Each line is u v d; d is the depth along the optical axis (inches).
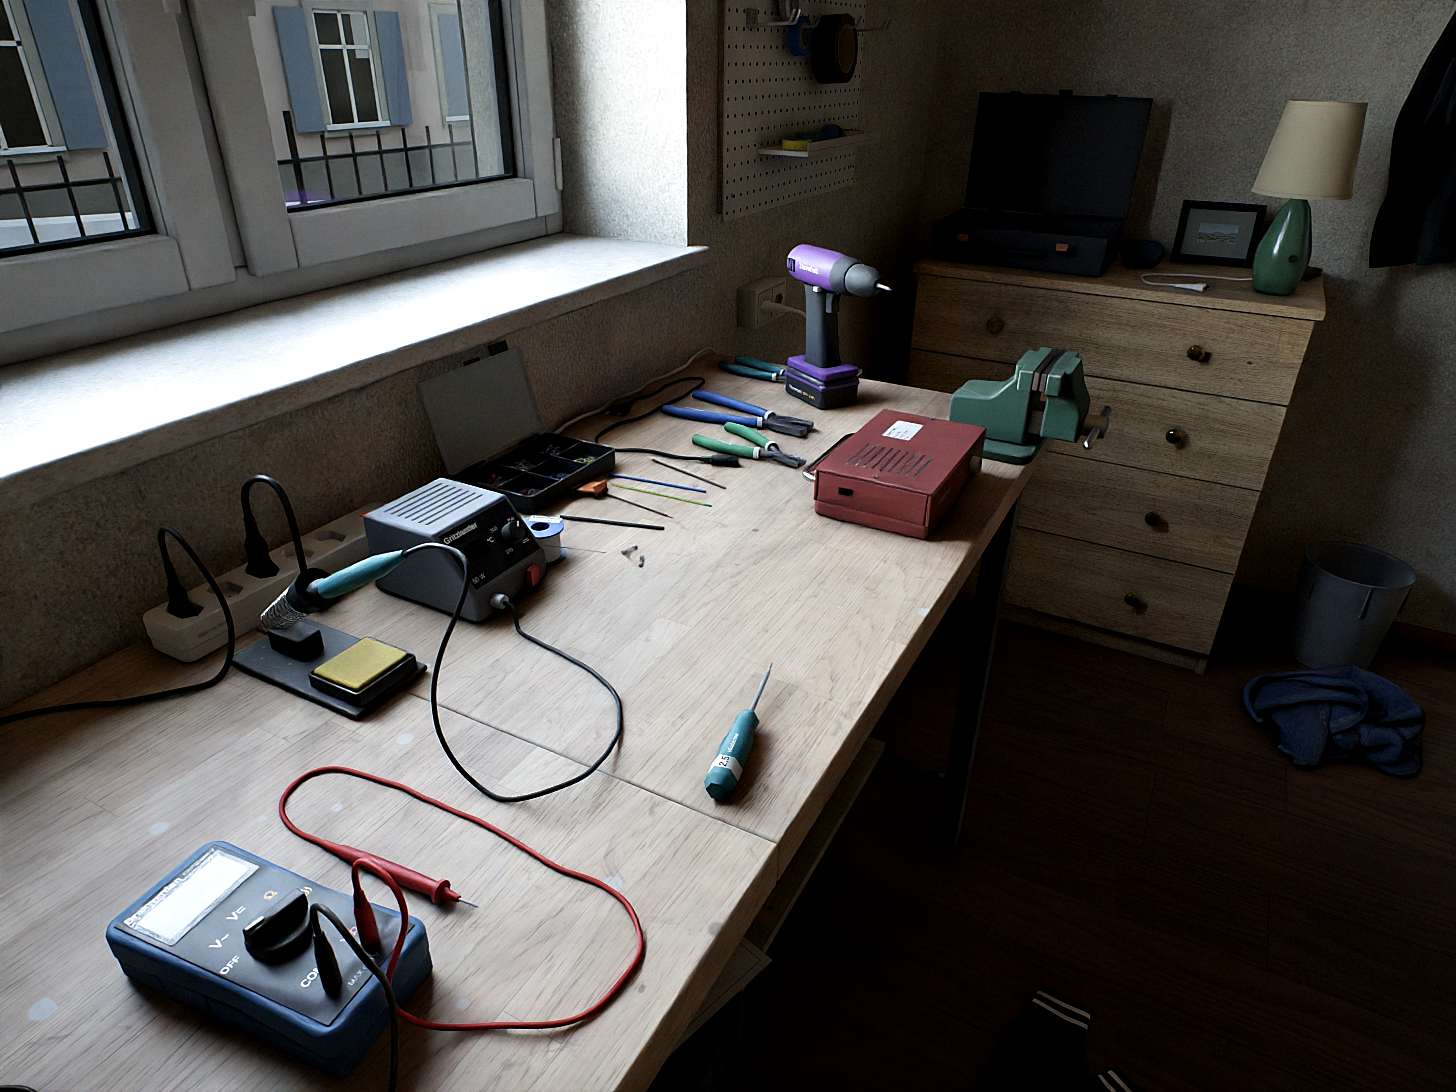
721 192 62.51
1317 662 91.66
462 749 28.40
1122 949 63.01
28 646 30.59
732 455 49.18
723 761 26.88
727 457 47.83
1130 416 83.39
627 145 60.04
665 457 48.81
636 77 57.80
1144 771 78.68
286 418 37.21
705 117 59.26
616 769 27.71
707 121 59.58
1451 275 82.47
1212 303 76.16
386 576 35.63
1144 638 92.81
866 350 97.46
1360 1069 55.78
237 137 42.04
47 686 31.44
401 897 18.31
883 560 39.30
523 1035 20.24
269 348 39.57
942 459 42.83
